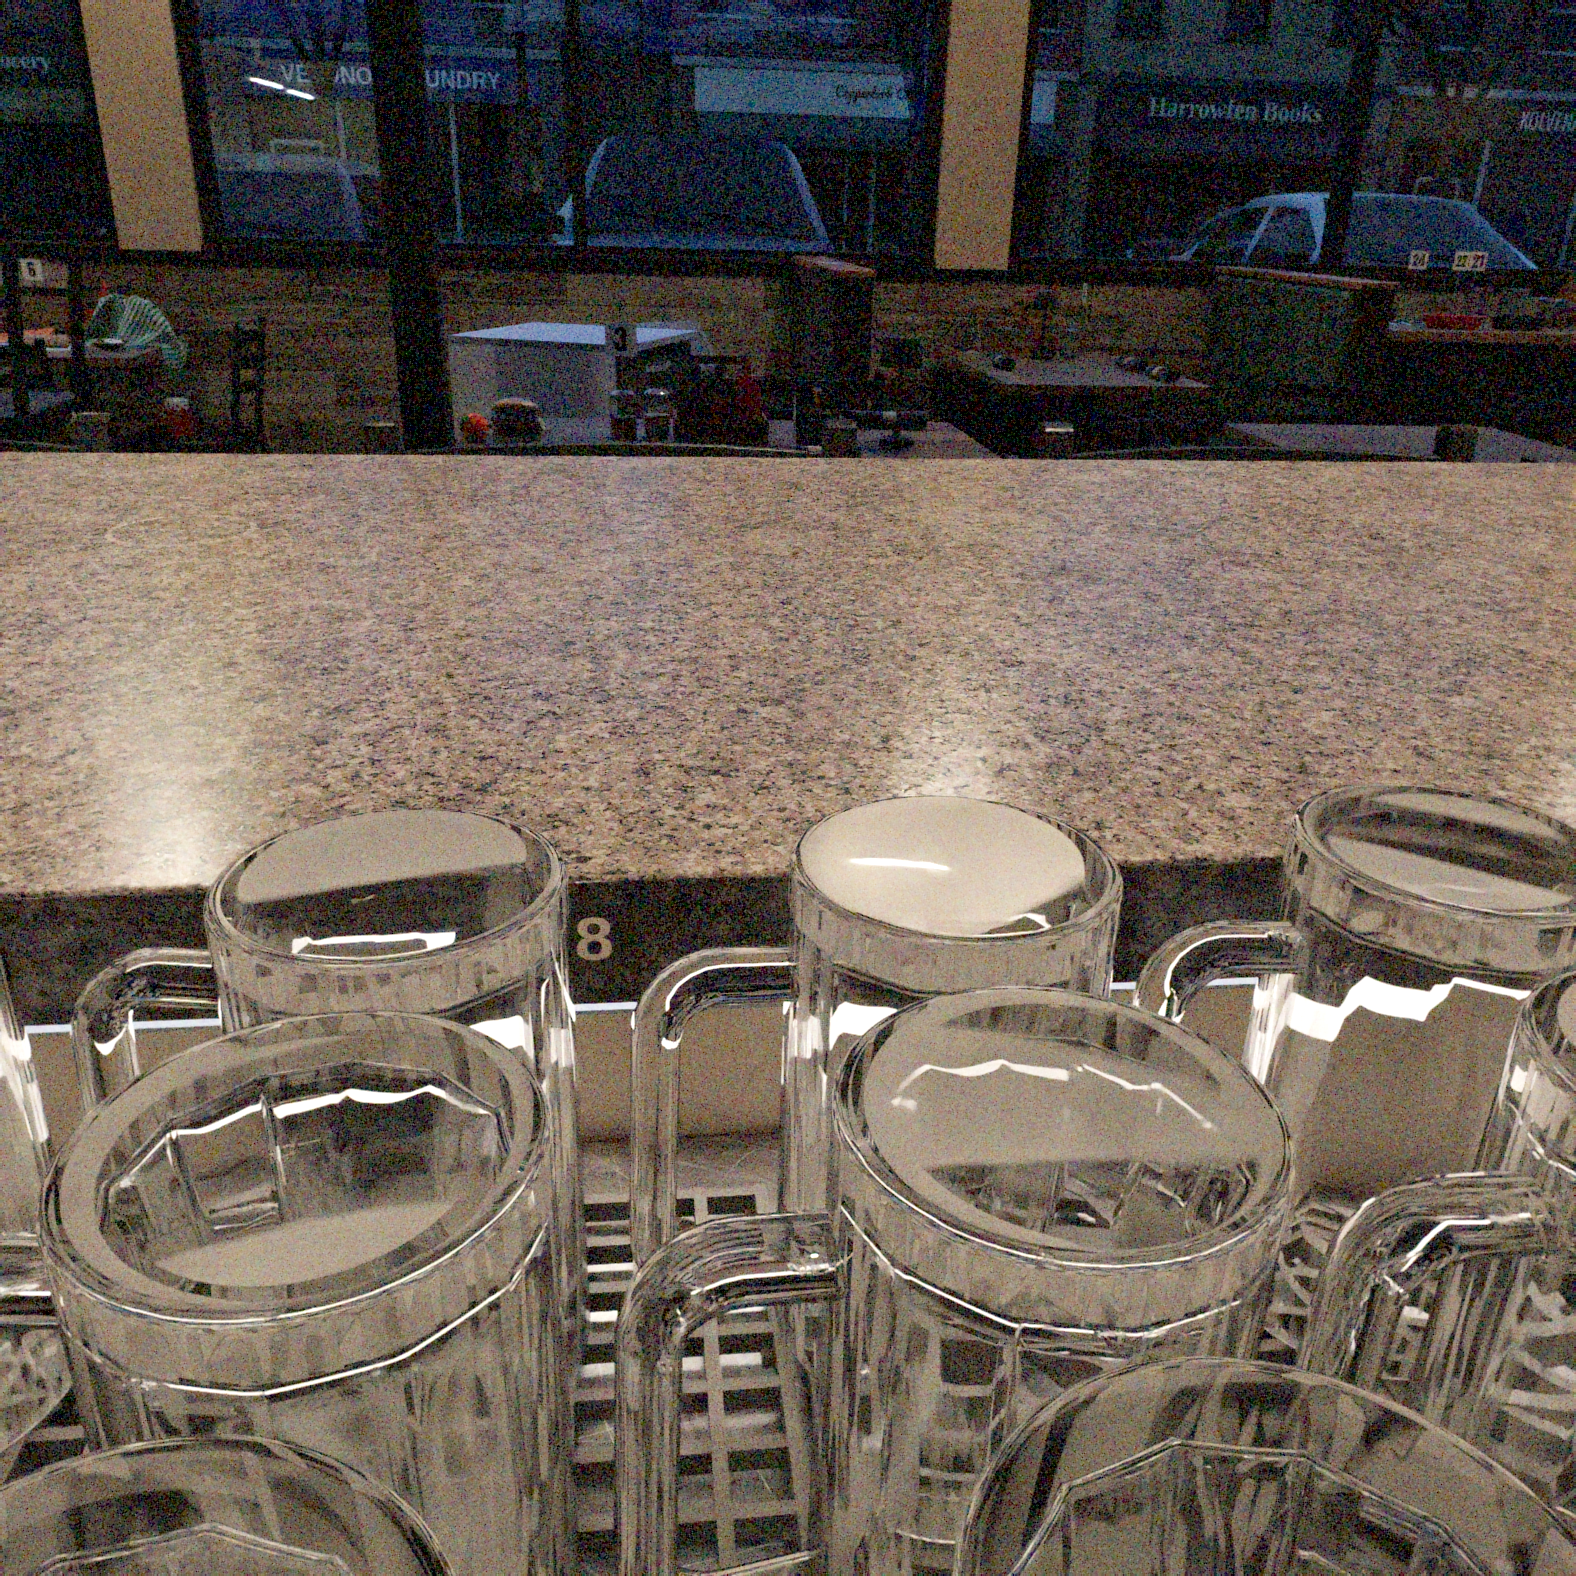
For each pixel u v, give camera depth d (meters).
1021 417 5.261
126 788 0.453
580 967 0.415
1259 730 0.534
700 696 0.553
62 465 0.975
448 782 0.465
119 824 0.427
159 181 4.884
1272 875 0.432
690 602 0.684
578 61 4.909
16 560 0.725
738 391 2.963
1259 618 0.684
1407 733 0.535
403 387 3.886
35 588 0.675
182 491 0.902
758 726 0.523
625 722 0.523
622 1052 0.467
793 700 0.552
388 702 0.537
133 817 0.433
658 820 0.441
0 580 0.687
